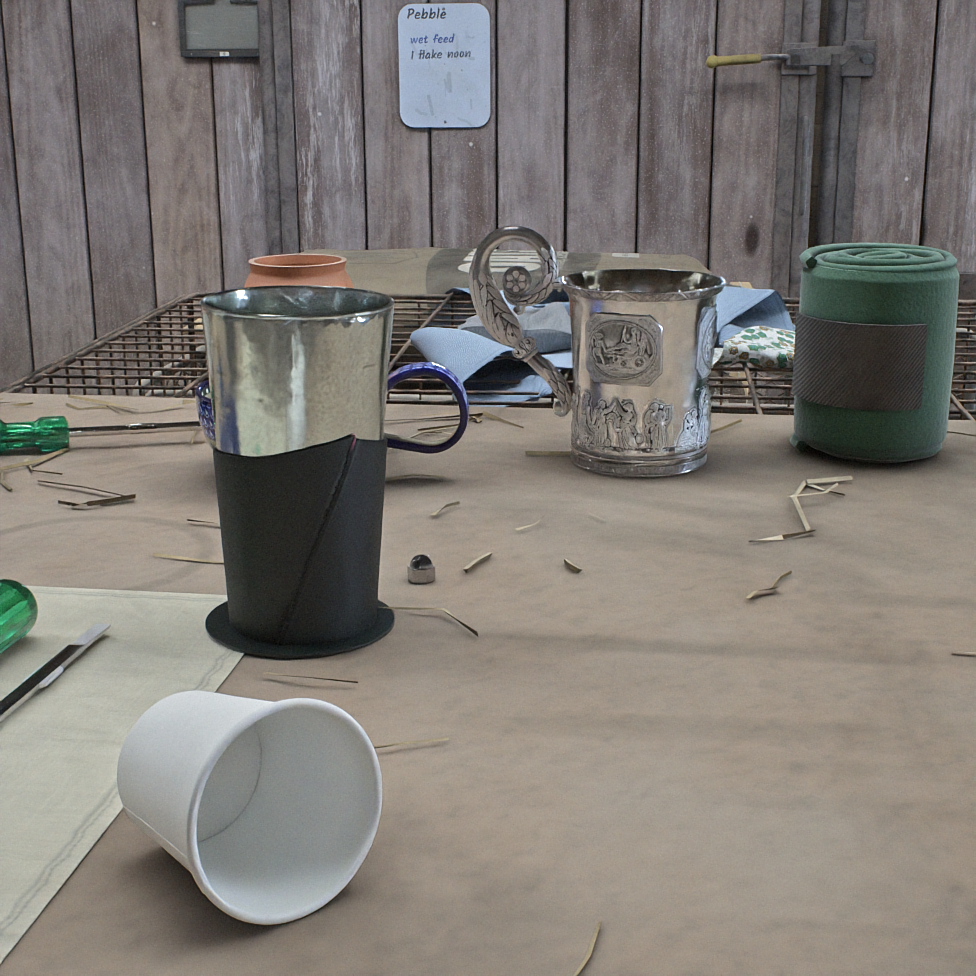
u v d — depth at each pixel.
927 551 0.716
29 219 3.835
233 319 0.561
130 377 1.289
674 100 3.501
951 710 0.543
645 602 0.651
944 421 0.867
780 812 0.471
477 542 0.733
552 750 0.514
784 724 0.532
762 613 0.638
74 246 3.840
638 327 0.814
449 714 0.542
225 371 0.573
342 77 3.582
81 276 3.859
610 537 0.739
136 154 3.753
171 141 3.736
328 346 0.562
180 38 3.646
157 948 0.401
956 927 0.408
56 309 3.892
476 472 0.856
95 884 0.432
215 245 3.795
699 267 2.022
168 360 1.362
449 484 0.832
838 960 0.394
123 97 3.718
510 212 3.619
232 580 0.604
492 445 0.914
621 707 0.547
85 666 0.585
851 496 0.805
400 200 3.647
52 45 3.705
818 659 0.589
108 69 3.703
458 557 0.711
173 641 0.609
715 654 0.595
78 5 3.669
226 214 3.770
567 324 1.362
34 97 3.746
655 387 0.827
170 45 3.672
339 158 3.636
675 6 3.444
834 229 3.594
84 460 0.886
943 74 3.472
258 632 0.602
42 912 0.418
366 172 3.642
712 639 0.610
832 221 3.591
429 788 0.487
